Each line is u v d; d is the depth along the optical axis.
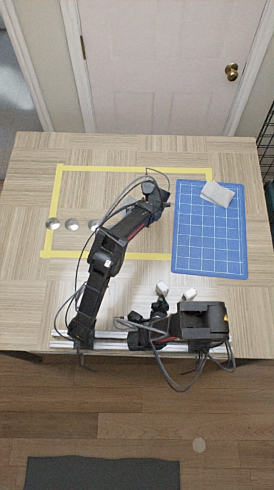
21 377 1.786
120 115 1.759
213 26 1.324
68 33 1.338
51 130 1.840
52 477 1.581
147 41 1.383
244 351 1.072
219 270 1.192
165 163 1.411
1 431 1.673
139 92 1.619
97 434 1.669
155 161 1.416
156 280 1.179
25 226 1.275
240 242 1.242
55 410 1.716
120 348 1.056
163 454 1.630
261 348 1.076
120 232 0.831
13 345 1.080
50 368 1.806
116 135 1.481
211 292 1.159
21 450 1.637
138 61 1.466
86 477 1.581
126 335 1.077
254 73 1.499
